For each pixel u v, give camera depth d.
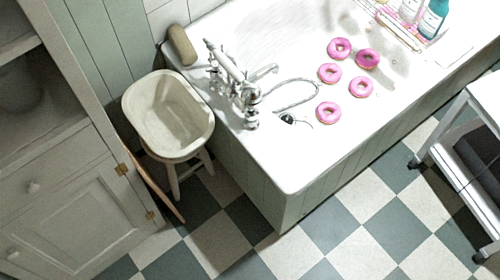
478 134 1.733
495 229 1.680
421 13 2.149
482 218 1.708
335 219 1.919
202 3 1.633
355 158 1.672
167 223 1.916
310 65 2.079
